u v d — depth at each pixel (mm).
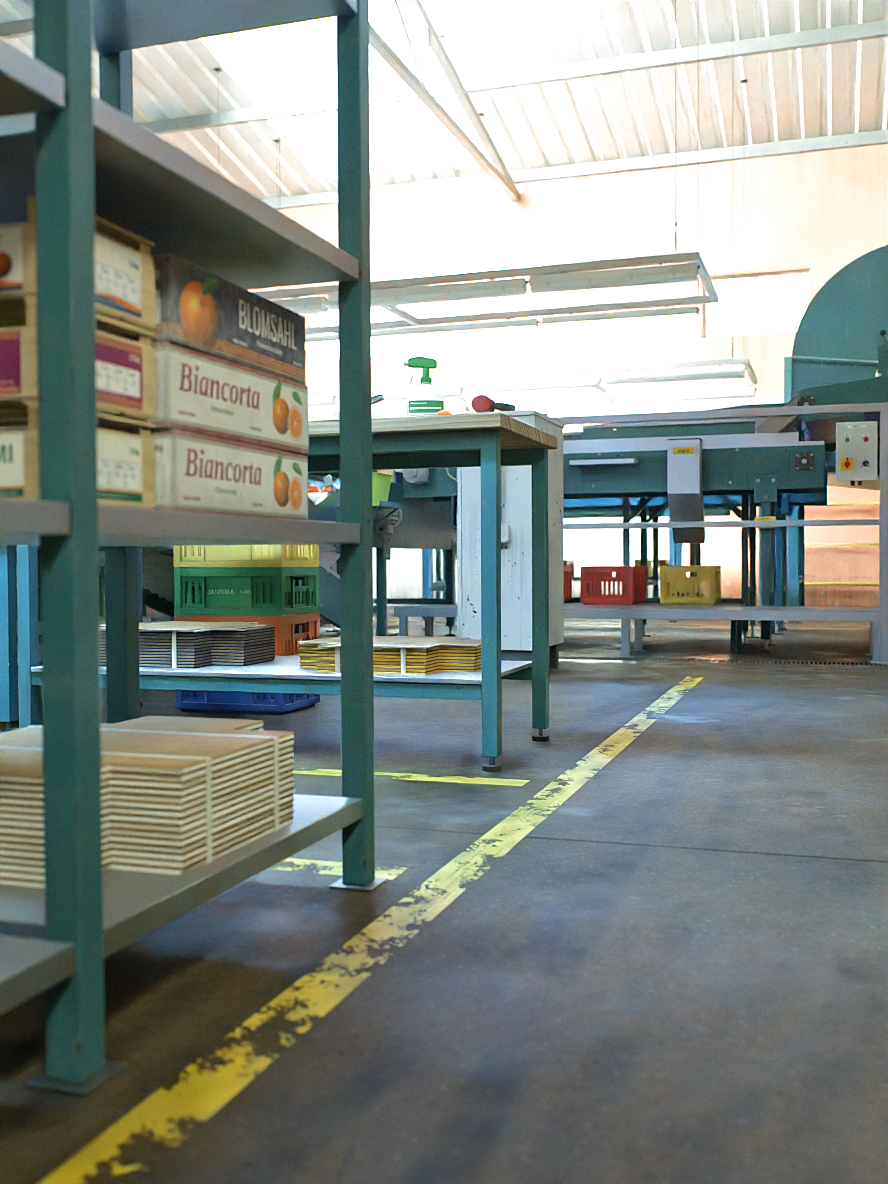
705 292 12547
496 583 2842
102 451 1299
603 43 10506
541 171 12632
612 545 12770
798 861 1993
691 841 2139
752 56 10569
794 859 2007
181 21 1832
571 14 10175
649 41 10442
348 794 1845
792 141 11831
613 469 6677
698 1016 1319
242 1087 1147
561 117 11692
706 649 6711
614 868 1954
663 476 6605
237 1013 1335
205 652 3250
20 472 1224
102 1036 1180
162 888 1334
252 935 1614
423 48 10141
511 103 11503
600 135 11971
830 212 11999
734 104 11309
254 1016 1325
